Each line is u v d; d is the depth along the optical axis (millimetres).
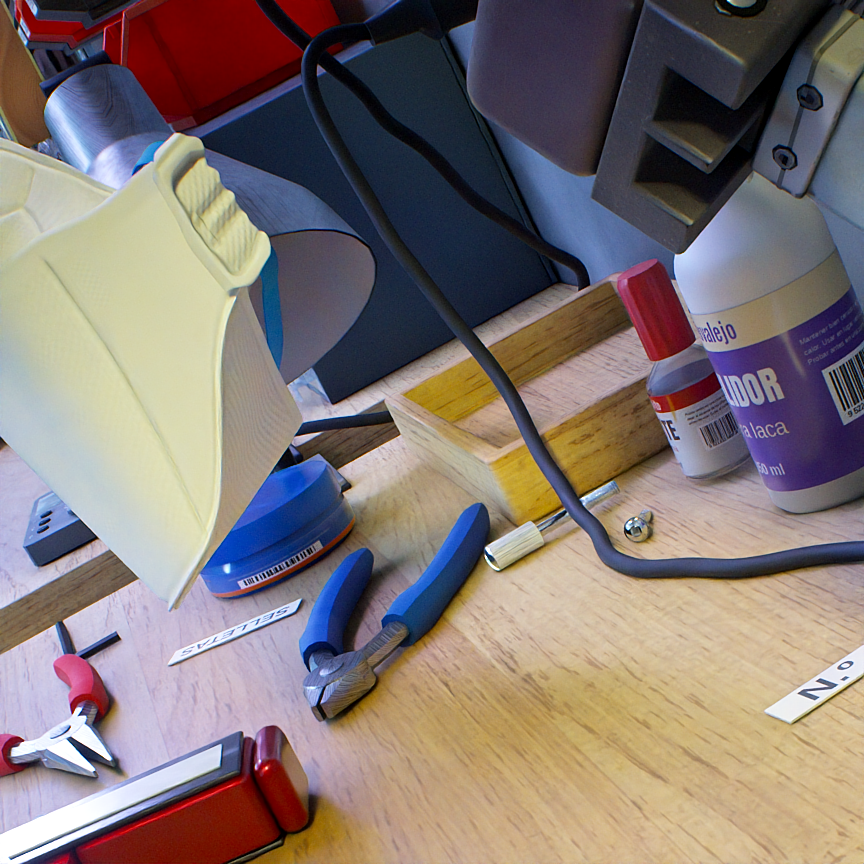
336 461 976
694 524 621
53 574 964
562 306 876
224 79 1111
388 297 1009
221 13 1100
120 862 535
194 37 1099
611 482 674
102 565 958
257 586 789
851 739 441
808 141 308
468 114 993
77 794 667
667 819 448
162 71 1098
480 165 1002
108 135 774
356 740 588
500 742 535
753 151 322
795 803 427
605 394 696
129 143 770
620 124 305
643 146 307
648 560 593
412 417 813
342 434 973
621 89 299
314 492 788
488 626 625
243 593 794
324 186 983
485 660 598
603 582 612
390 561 744
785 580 544
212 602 813
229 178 739
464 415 875
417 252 1006
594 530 631
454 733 556
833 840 405
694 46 282
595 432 697
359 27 678
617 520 661
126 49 1087
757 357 556
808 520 577
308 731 615
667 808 453
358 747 582
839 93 296
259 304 841
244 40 1109
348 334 1009
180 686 725
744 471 645
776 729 463
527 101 314
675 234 319
